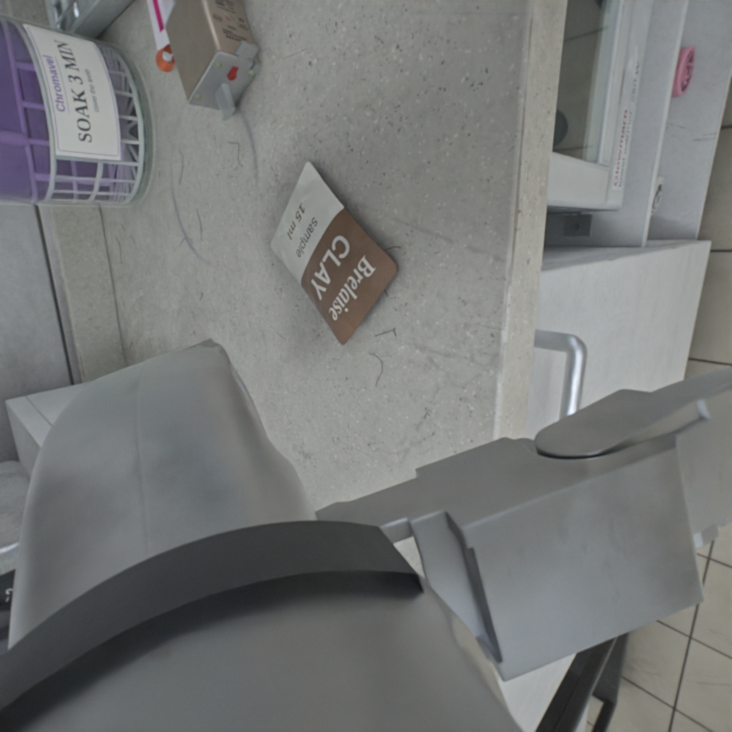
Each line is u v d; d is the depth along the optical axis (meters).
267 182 0.282
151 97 0.364
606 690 1.046
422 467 0.080
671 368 0.681
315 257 0.248
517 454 0.075
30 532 0.054
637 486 0.063
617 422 0.075
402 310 0.227
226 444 0.063
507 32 0.165
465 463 0.077
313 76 0.236
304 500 0.059
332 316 0.253
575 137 0.458
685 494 0.066
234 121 0.293
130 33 0.366
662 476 0.063
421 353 0.225
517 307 0.193
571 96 0.453
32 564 0.051
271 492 0.056
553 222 0.561
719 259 0.807
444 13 0.180
